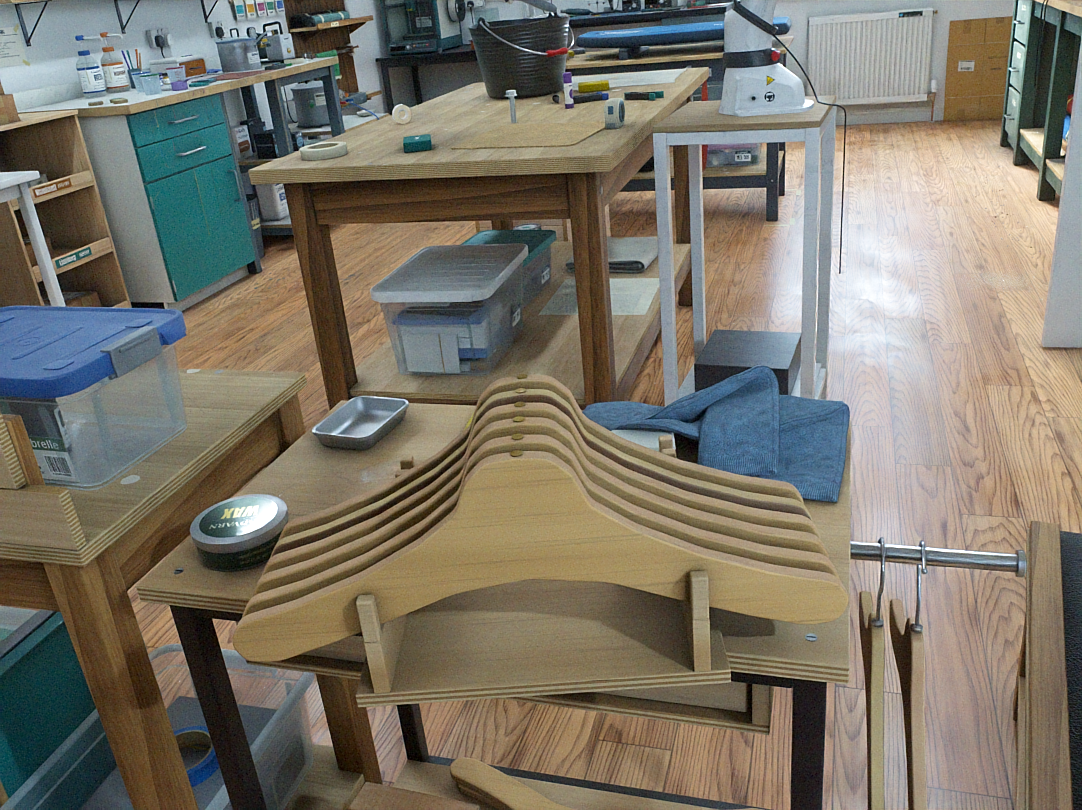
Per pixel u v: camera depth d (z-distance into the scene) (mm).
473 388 2521
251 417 1102
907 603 1935
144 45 4792
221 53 4895
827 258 2572
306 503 980
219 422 1090
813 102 2289
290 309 4138
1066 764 1082
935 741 1599
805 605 668
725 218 4845
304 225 2402
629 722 1706
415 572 660
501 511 639
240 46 4868
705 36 4472
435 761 1415
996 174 5150
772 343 2603
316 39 6307
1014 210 4478
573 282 3281
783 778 1559
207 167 4305
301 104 5651
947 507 2241
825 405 966
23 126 3898
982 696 1682
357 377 2670
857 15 6549
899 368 2980
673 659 692
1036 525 1513
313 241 2415
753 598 666
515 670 697
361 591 667
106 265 4078
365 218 2359
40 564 905
